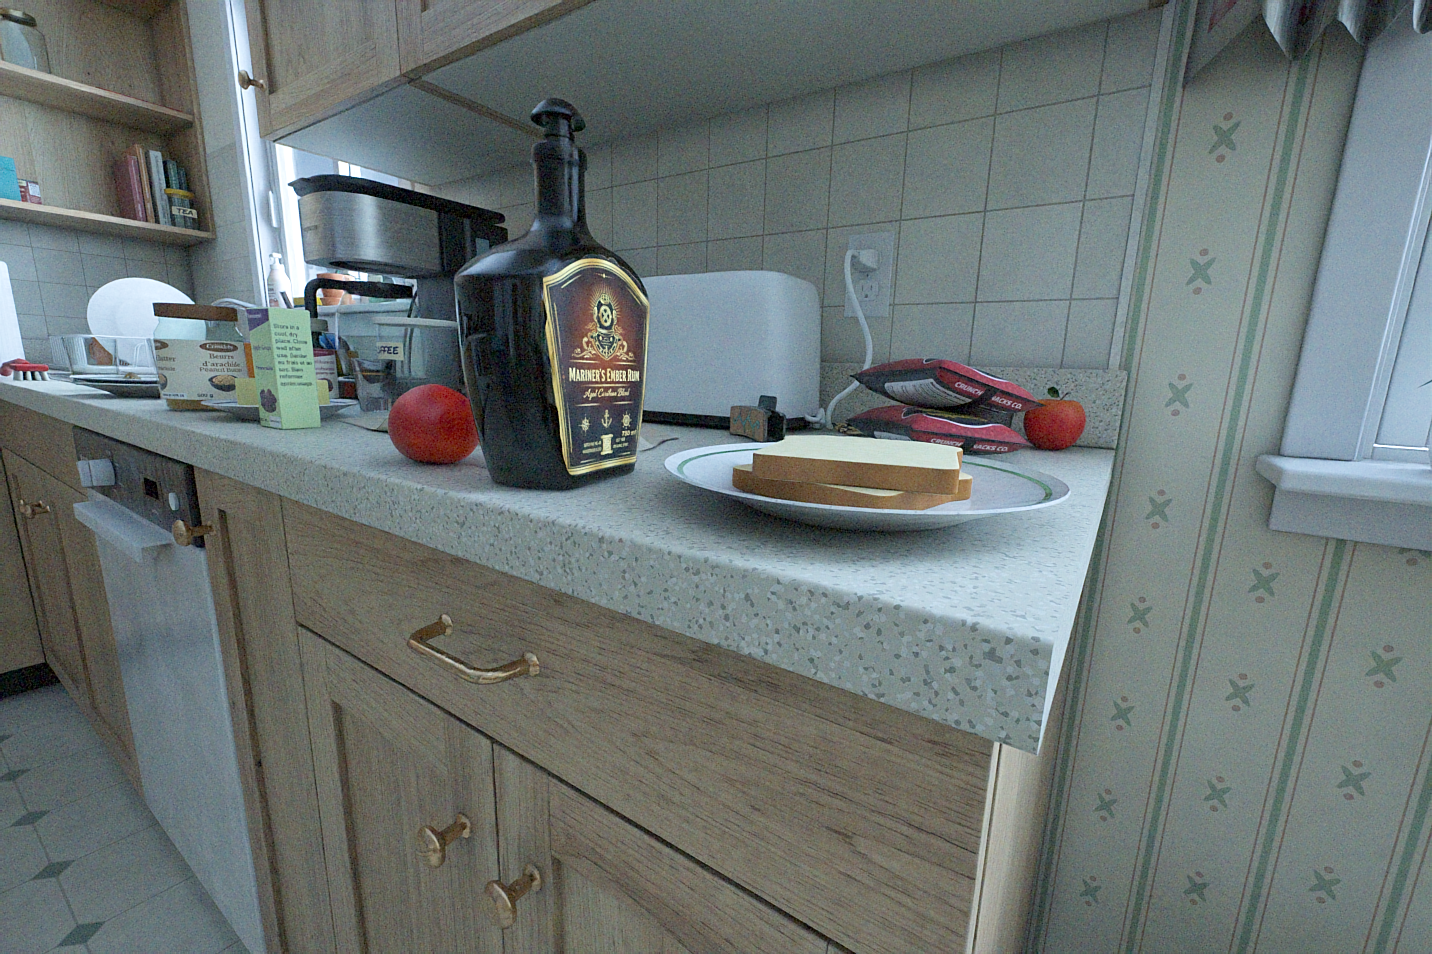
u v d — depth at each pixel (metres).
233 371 0.752
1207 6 0.570
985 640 0.183
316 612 0.558
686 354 0.749
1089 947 0.795
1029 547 0.271
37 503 1.327
